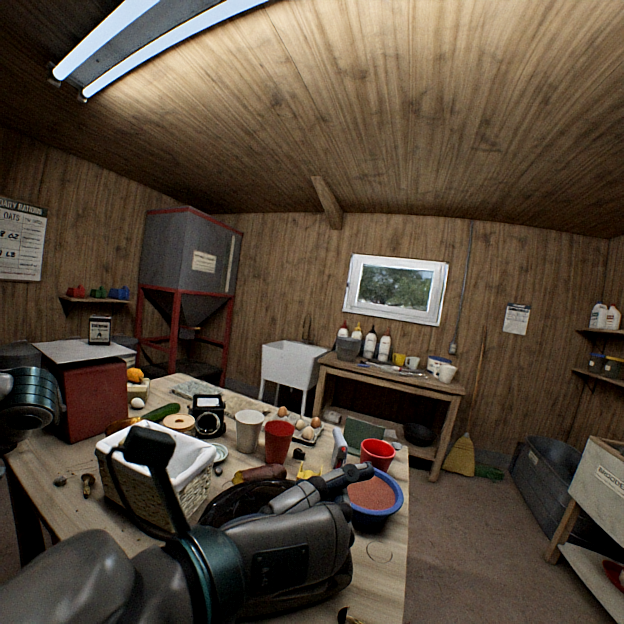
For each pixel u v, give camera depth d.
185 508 0.474
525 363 2.039
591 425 1.614
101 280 2.243
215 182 2.262
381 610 0.334
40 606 0.060
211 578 0.106
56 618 0.059
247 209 2.974
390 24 0.638
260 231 3.060
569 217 1.577
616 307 1.554
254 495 0.451
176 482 0.422
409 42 0.691
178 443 0.569
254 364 3.168
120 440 0.522
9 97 1.041
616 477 0.836
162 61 0.870
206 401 0.844
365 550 0.465
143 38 0.708
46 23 0.704
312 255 2.810
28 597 0.060
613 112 0.725
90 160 1.841
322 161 1.688
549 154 1.036
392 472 0.758
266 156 1.712
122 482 0.454
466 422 2.257
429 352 2.380
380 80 0.906
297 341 2.924
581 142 0.884
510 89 0.760
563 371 1.898
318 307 2.808
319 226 2.764
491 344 2.156
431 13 0.576
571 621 0.834
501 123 0.957
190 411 0.823
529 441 1.959
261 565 0.133
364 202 2.293
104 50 0.749
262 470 0.620
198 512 0.508
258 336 3.127
